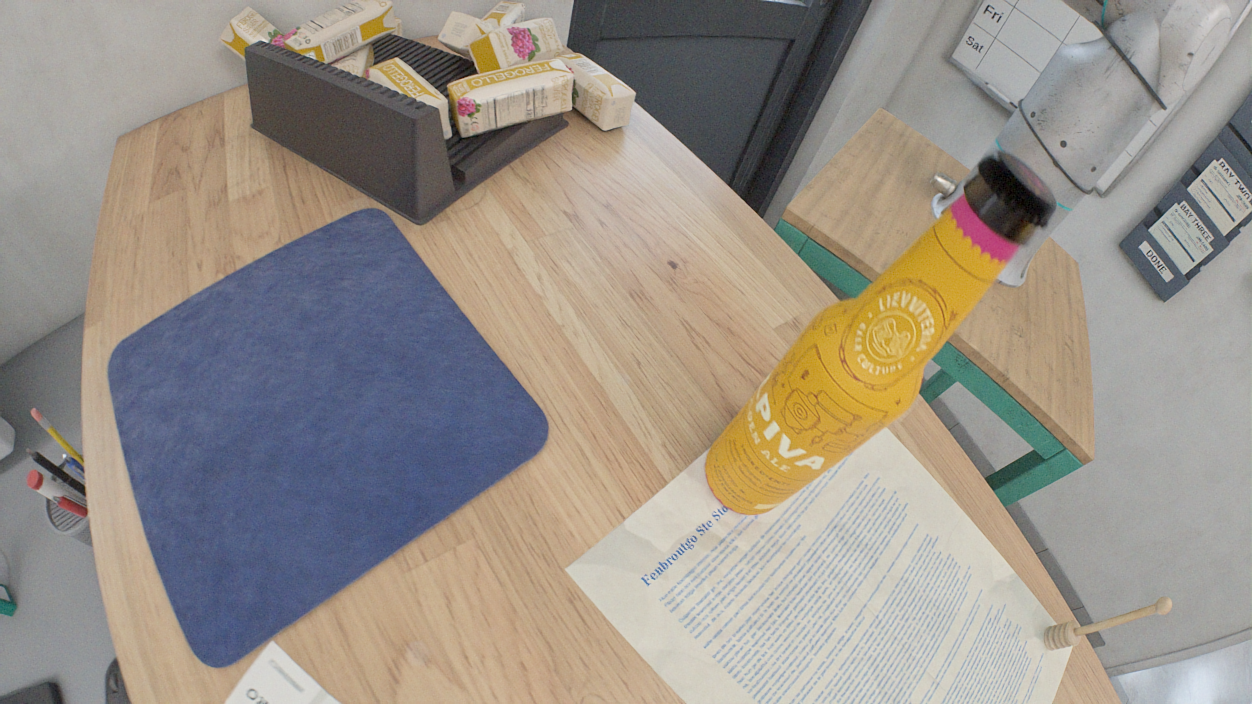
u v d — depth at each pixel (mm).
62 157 302
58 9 193
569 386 308
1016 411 429
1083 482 1218
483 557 244
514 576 243
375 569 227
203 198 324
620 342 334
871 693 241
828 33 1096
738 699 230
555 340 324
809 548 284
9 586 253
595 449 290
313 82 305
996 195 113
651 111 1079
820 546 286
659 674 231
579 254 368
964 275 132
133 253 281
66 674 246
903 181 563
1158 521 994
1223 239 636
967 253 128
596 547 260
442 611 225
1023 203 108
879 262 450
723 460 266
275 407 254
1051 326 488
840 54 1117
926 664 255
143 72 321
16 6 149
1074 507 1265
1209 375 783
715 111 1197
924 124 1278
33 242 327
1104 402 1097
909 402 179
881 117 670
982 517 322
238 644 184
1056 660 267
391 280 318
